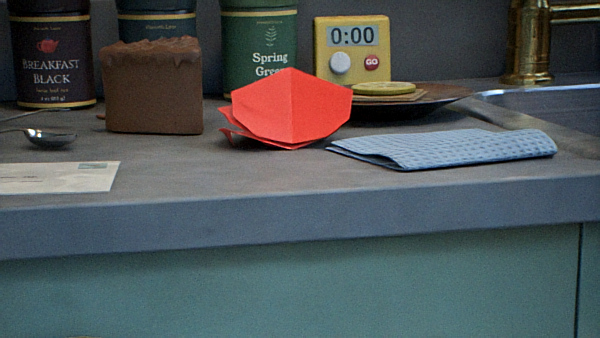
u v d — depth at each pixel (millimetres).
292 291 820
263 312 821
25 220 749
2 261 780
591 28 1335
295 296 822
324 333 833
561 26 1328
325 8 1277
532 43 1252
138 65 1001
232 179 818
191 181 814
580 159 854
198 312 812
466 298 845
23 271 784
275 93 966
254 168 856
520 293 851
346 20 1205
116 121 1022
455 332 850
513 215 806
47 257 758
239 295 814
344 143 913
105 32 1243
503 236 838
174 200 763
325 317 830
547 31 1255
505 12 1313
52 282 789
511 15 1256
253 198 771
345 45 1205
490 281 845
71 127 1065
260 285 815
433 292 839
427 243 829
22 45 1154
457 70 1320
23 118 1123
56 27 1145
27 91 1165
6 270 782
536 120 1021
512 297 851
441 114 1092
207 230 771
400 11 1292
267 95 962
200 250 801
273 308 821
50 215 751
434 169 835
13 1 1146
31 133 963
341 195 781
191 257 802
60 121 1102
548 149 859
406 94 1070
